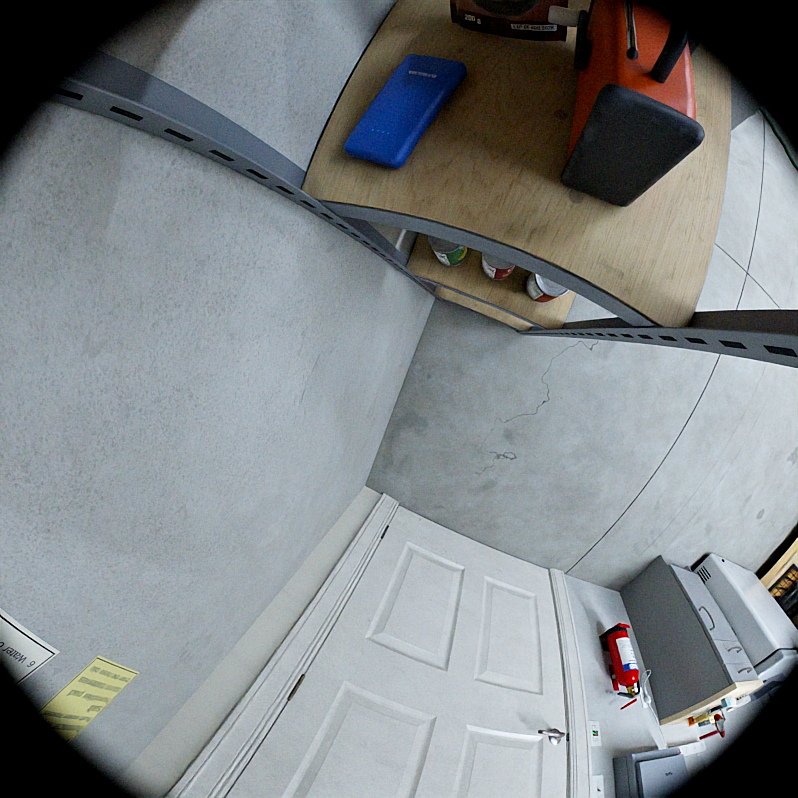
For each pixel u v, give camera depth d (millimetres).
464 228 183
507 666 690
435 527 1347
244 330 257
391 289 595
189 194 125
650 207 123
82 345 102
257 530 463
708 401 745
